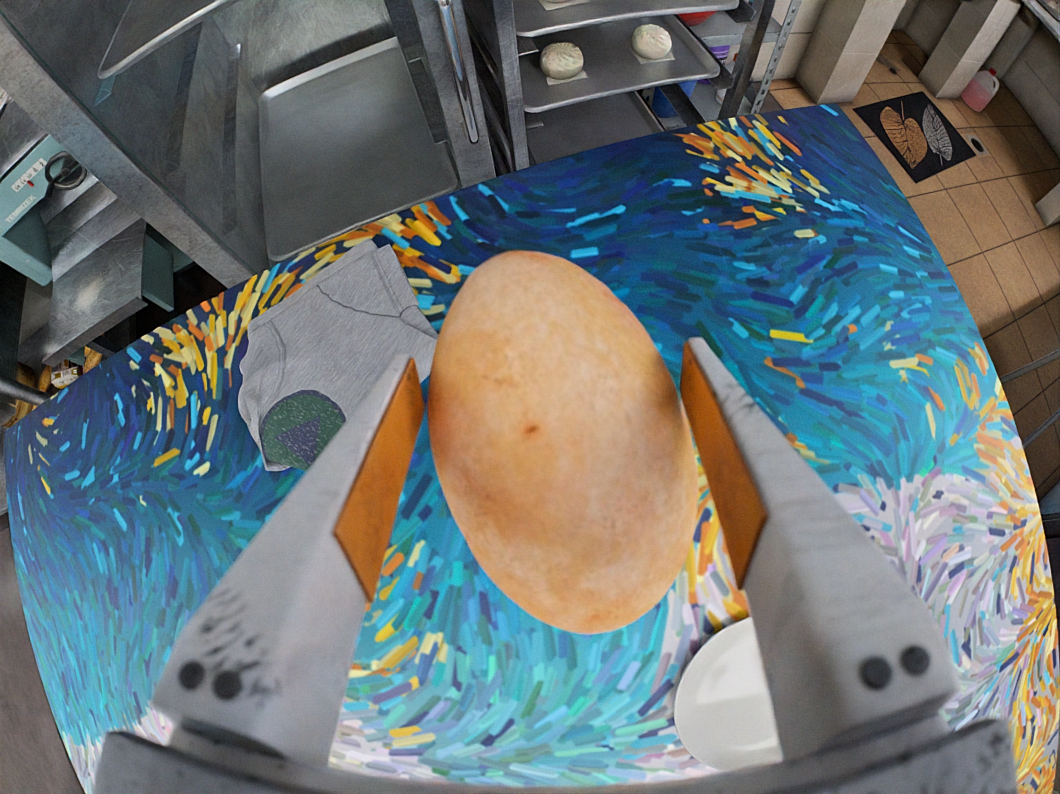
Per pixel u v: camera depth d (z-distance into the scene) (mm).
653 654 433
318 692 64
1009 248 1397
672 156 559
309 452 471
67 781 1093
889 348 486
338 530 77
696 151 559
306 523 77
